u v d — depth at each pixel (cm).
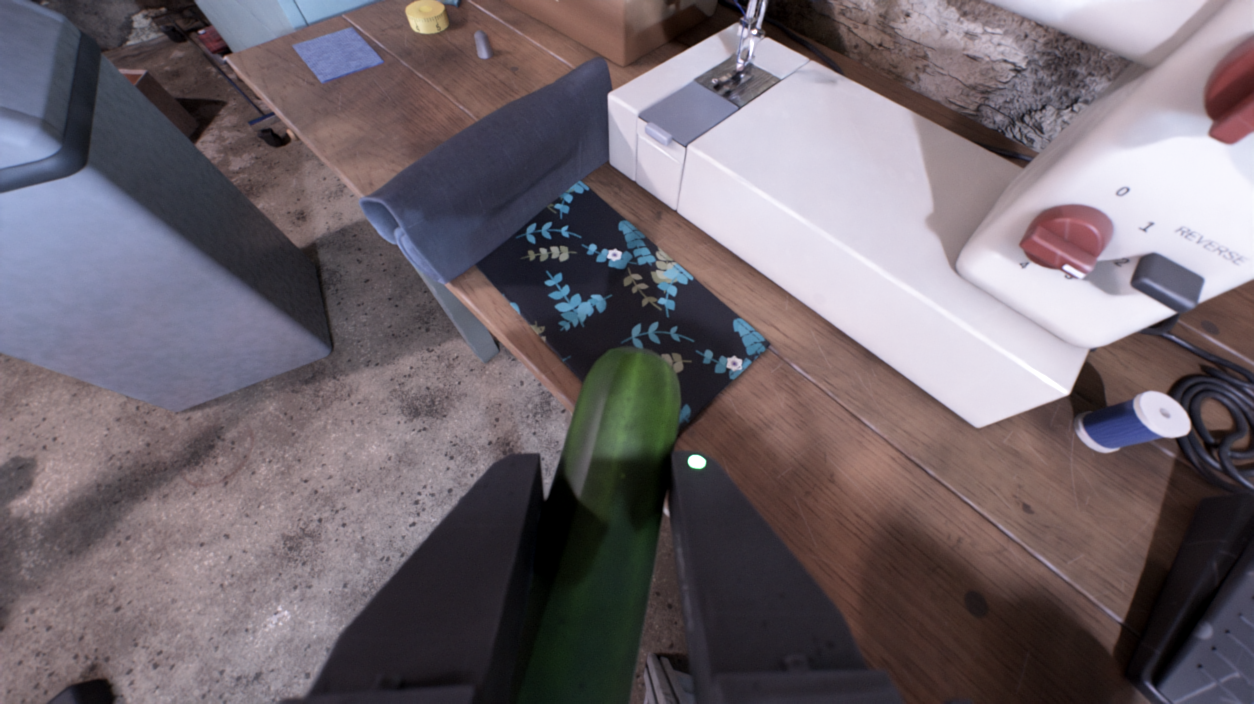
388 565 88.3
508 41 50.8
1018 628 24.3
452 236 30.4
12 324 68.1
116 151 64.9
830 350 32.6
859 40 55.8
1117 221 19.5
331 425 101.6
